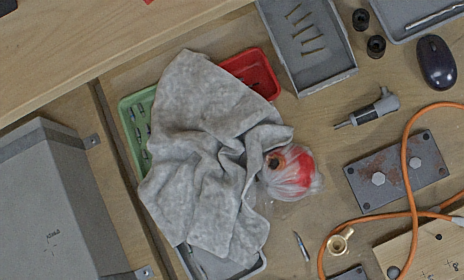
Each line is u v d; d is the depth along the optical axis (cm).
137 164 99.5
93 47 45.6
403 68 103.9
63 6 45.7
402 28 104.0
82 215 89.5
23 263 85.8
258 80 103.0
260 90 102.9
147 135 102.0
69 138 96.1
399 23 104.0
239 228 96.3
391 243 97.6
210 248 99.3
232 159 99.7
